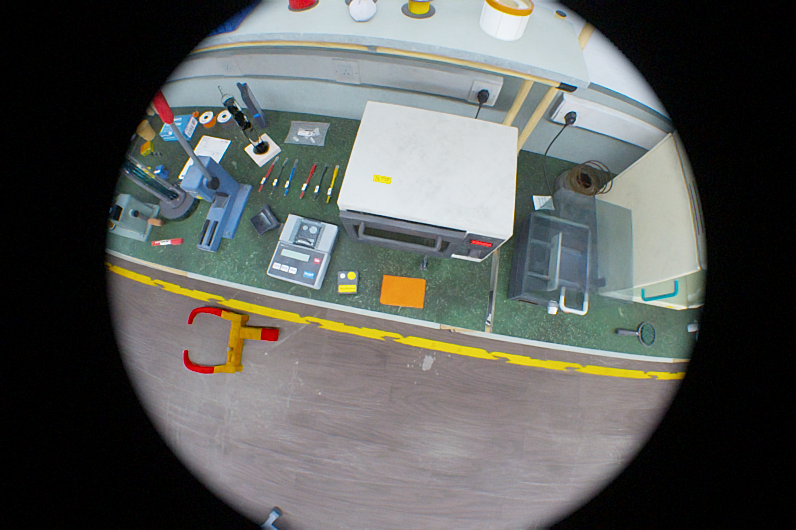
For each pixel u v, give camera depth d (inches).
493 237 25.29
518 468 54.31
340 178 36.94
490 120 37.05
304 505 50.84
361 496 52.03
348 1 18.28
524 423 56.97
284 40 18.50
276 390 57.25
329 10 18.02
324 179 36.83
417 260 34.23
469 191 25.11
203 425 54.17
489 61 17.36
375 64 30.13
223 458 52.49
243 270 33.17
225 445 53.36
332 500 51.51
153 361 57.14
